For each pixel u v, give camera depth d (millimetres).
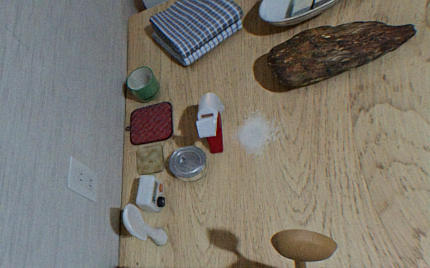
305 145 575
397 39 559
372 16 603
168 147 748
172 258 670
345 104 569
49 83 576
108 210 733
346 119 562
